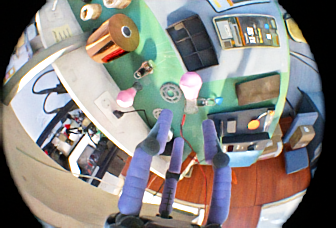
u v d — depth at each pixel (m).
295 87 0.351
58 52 0.126
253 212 0.305
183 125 0.382
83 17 0.124
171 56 0.215
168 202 0.071
